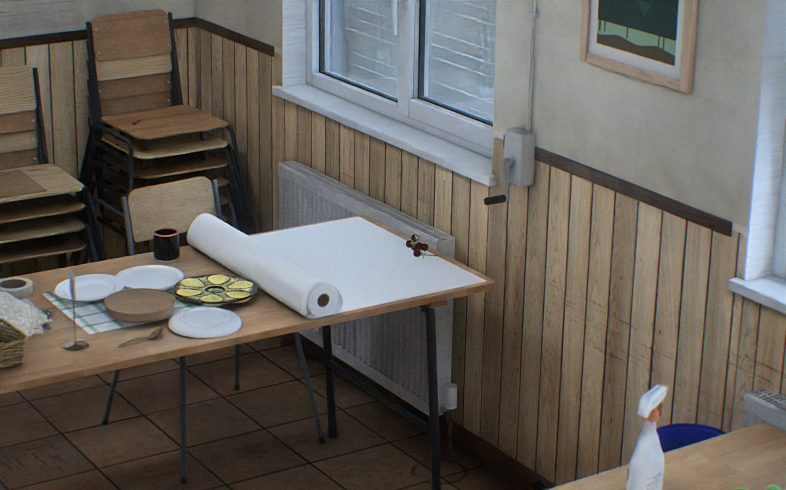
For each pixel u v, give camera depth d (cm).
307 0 614.7
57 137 654.5
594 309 486.5
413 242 518.6
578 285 491.1
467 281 497.9
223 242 504.5
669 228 453.0
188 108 649.8
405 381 562.9
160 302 474.6
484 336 536.8
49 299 477.7
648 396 355.1
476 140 535.3
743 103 420.9
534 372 517.0
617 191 468.0
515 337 522.5
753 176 422.4
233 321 459.9
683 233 448.6
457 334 549.9
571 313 496.1
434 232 541.0
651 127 452.2
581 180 481.8
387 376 572.3
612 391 485.8
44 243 612.1
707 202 438.4
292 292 470.3
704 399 452.2
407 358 559.7
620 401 483.4
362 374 605.8
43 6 635.6
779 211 429.9
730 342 439.8
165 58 654.0
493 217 521.6
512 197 511.6
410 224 547.7
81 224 609.6
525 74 495.5
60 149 656.7
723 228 434.0
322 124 601.2
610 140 467.7
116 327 458.5
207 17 663.9
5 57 633.2
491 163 517.8
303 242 529.1
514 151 497.8
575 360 498.3
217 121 631.8
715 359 445.8
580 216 484.9
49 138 652.8
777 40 413.2
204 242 512.3
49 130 651.8
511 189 511.3
